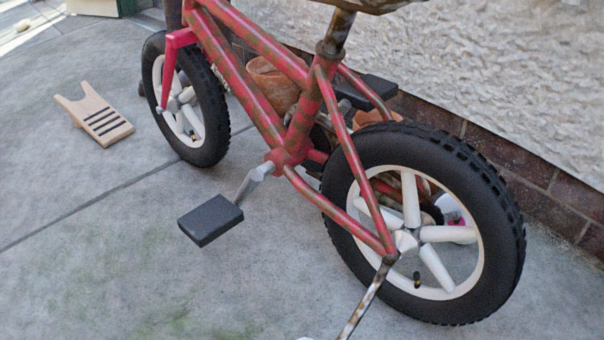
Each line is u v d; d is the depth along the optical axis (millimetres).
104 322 548
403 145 413
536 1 512
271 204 771
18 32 2172
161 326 551
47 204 771
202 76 667
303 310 578
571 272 587
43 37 1944
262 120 593
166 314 569
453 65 707
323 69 453
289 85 950
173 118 884
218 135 719
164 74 680
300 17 977
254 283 621
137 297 592
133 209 762
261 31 521
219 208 613
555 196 646
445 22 676
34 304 559
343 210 553
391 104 892
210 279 627
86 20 2114
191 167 871
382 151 436
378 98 481
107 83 1275
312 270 640
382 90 589
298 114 525
